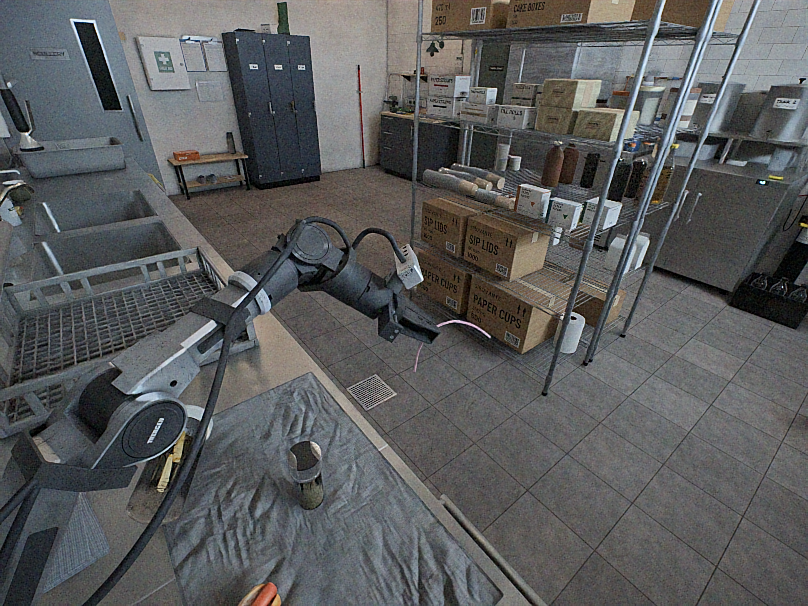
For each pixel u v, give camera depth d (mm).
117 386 348
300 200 4989
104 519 611
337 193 5287
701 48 1511
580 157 3595
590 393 2125
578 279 1725
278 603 493
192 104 4799
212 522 609
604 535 1480
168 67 4365
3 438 736
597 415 1991
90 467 316
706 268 3055
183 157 4759
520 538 1465
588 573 1368
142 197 2074
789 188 2595
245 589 532
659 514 1554
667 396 2117
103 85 2987
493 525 1505
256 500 641
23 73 2723
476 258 2261
